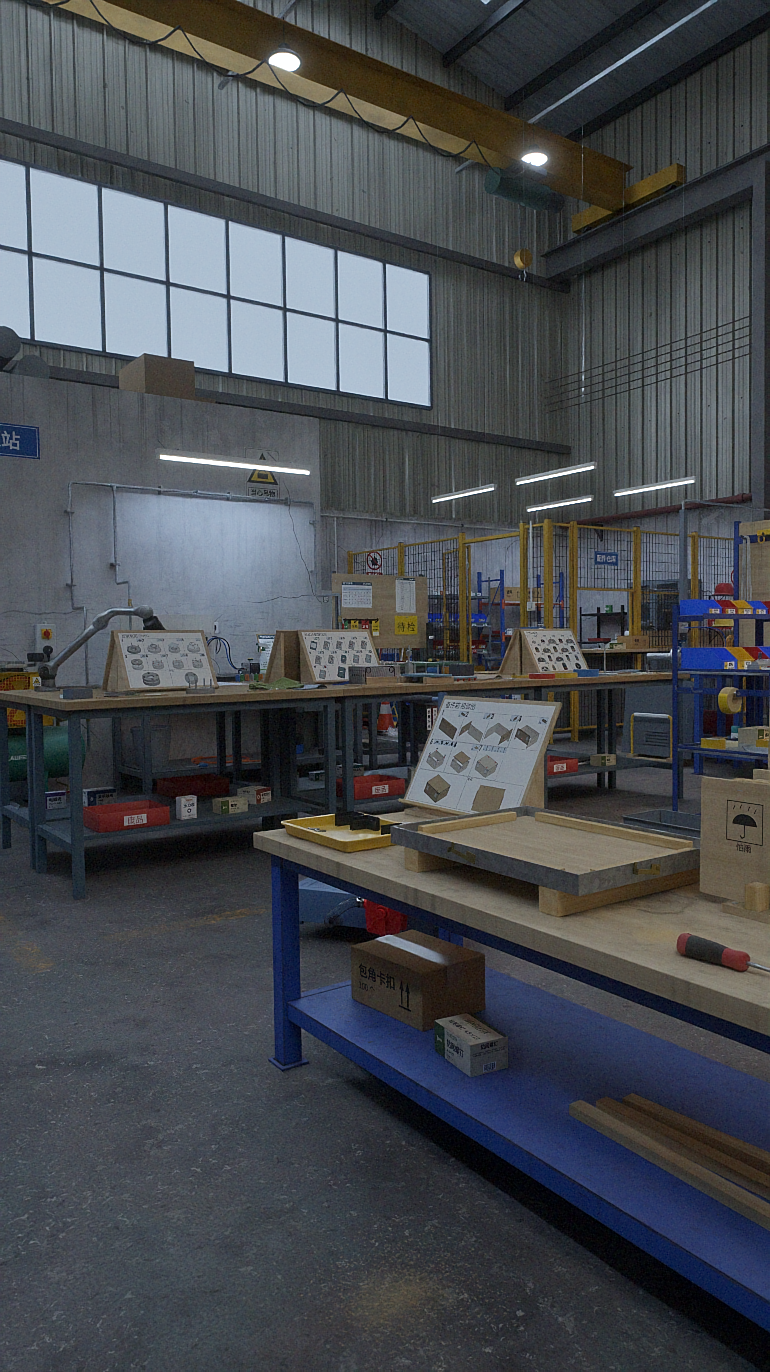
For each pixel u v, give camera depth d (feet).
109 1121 6.592
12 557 20.638
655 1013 8.359
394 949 7.283
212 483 23.309
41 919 11.526
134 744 21.481
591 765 19.572
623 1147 5.185
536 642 19.577
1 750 15.556
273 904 7.425
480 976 7.114
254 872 13.757
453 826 6.480
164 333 34.931
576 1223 5.363
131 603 21.078
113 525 21.777
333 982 9.238
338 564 39.384
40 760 13.845
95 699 12.616
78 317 33.106
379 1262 5.049
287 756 16.334
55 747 19.757
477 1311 4.669
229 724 23.751
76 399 21.343
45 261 32.411
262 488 24.096
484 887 5.687
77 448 21.385
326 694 14.424
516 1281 4.884
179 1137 6.363
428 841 5.958
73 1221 5.448
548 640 19.806
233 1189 5.746
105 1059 7.584
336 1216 5.460
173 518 22.750
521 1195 5.641
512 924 5.001
